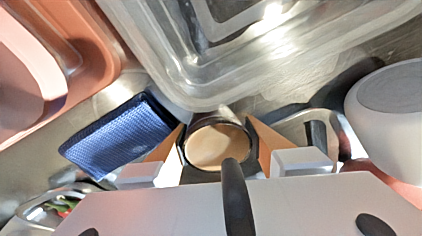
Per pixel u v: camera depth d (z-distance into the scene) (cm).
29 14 8.7
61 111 12.1
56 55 10.0
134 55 11.2
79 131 14.6
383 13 11.2
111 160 15.6
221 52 11.7
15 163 16.2
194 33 9.3
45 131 14.3
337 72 13.6
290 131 17.2
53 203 20.5
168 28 10.4
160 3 9.6
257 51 11.9
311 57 12.6
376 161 15.0
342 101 15.5
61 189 16.0
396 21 11.6
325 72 13.5
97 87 11.2
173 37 10.8
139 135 14.0
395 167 13.1
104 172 16.0
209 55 11.7
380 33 12.0
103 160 15.5
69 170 17.6
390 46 12.7
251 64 12.4
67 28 9.0
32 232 21.1
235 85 13.4
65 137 14.9
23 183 18.1
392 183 15.5
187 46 11.2
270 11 8.7
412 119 9.3
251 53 11.9
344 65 13.3
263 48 11.8
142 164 6.6
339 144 19.5
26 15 8.7
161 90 13.0
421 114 9.0
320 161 5.3
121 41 10.6
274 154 6.1
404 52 13.1
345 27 11.5
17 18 8.7
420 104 9.3
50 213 20.1
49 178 18.1
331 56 12.7
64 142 14.3
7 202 20.0
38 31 9.1
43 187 18.9
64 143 14.1
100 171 15.9
